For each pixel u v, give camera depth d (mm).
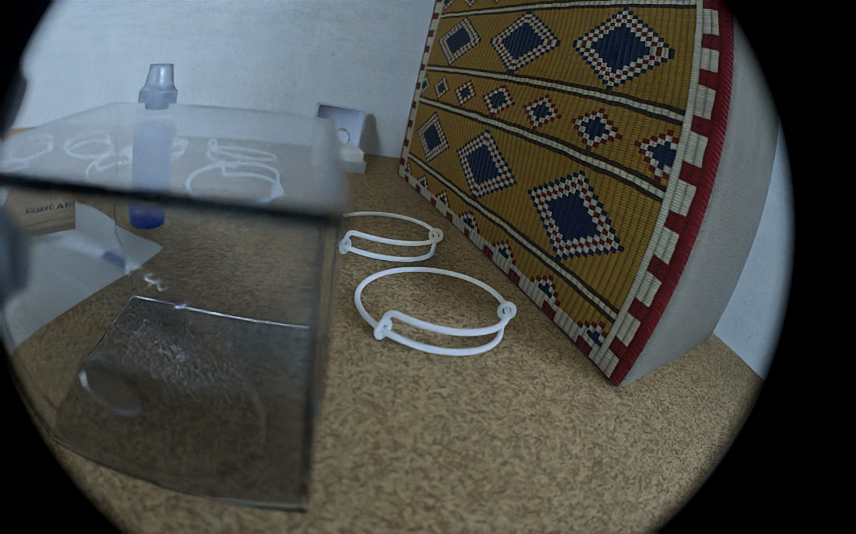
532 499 77
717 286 128
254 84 385
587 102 152
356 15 384
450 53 286
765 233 171
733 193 106
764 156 115
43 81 272
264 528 59
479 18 254
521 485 82
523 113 195
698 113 93
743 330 182
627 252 129
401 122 458
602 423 107
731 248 120
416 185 336
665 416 108
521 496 78
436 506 75
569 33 166
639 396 122
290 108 410
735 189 105
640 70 121
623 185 131
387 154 470
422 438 98
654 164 115
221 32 346
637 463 86
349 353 128
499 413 111
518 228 201
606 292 139
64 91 294
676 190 105
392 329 147
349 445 91
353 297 163
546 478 85
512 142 203
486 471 87
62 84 289
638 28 119
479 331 133
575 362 143
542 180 181
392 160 450
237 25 349
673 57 101
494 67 230
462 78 264
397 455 90
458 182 265
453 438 99
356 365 123
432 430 101
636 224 125
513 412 112
